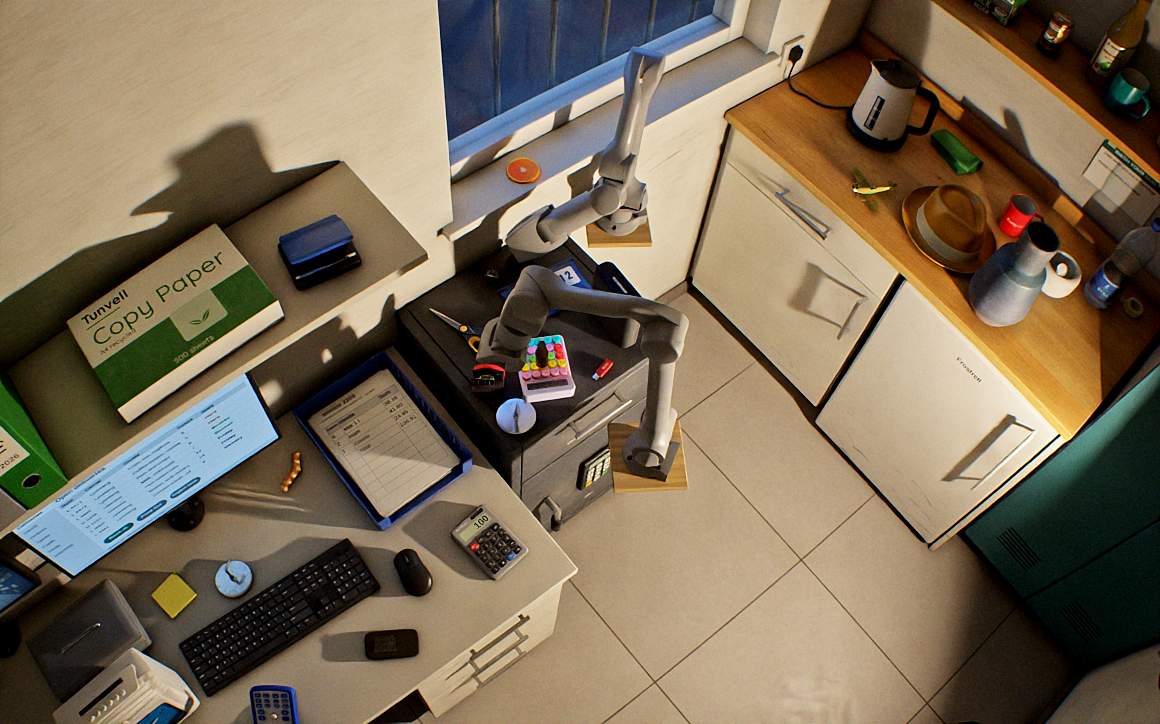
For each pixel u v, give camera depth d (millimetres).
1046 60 1782
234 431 1709
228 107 1272
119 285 1350
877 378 2411
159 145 1238
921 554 2659
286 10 1196
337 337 1958
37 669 1760
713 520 2715
